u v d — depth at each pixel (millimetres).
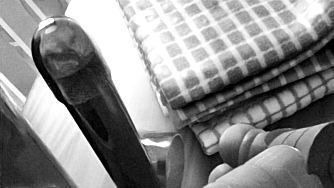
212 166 258
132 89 324
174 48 245
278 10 226
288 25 218
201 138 248
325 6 200
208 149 247
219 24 239
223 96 232
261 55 217
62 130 334
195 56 236
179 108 245
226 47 228
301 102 232
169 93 235
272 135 97
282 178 57
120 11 337
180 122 245
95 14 394
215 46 232
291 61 216
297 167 57
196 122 260
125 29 364
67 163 314
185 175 264
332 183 56
